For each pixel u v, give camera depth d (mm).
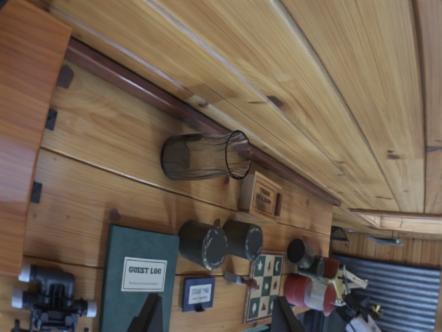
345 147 560
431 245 2545
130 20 302
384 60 269
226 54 343
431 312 2328
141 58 388
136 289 458
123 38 342
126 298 441
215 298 645
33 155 162
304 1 229
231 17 274
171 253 524
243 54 335
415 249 2678
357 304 742
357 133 476
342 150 583
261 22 271
